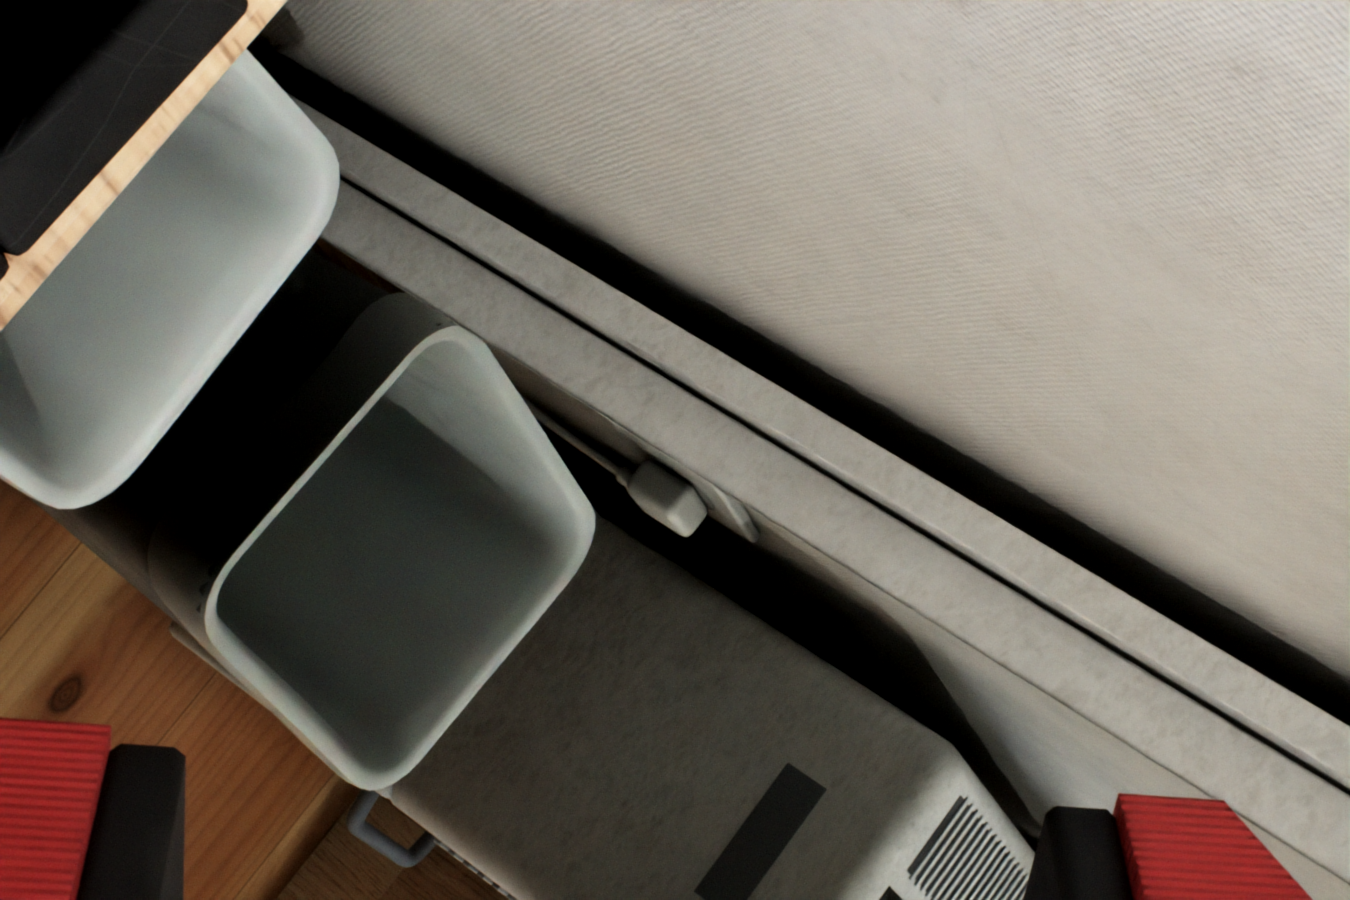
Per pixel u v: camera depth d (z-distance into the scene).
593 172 1.148
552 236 1.295
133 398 1.187
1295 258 0.742
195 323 1.194
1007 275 0.911
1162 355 0.877
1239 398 0.864
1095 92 0.737
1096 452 1.013
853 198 0.949
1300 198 0.708
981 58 0.769
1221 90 0.684
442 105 1.221
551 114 1.114
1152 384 0.907
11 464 1.125
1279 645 1.070
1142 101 0.721
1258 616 1.055
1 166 0.259
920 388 1.097
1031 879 0.076
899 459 1.127
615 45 0.980
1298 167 0.693
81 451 1.179
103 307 1.211
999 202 0.857
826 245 1.017
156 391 1.187
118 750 0.071
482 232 1.240
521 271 1.224
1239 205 0.737
